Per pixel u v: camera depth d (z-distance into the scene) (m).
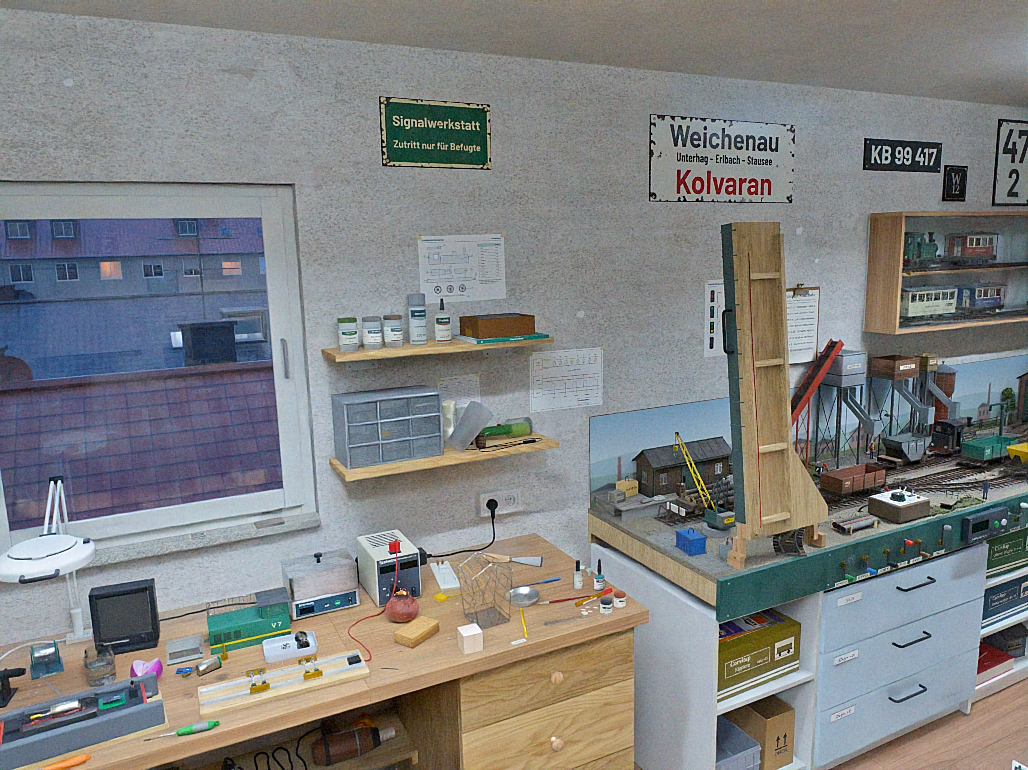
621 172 2.677
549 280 2.610
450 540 2.585
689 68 2.660
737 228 2.158
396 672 1.850
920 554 2.567
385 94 2.268
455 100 2.367
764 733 2.487
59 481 1.924
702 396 2.994
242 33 2.070
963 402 3.751
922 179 3.387
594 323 2.718
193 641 2.010
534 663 2.036
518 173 2.500
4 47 1.839
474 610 2.156
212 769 2.268
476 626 1.962
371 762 2.283
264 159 2.142
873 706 2.615
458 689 1.955
